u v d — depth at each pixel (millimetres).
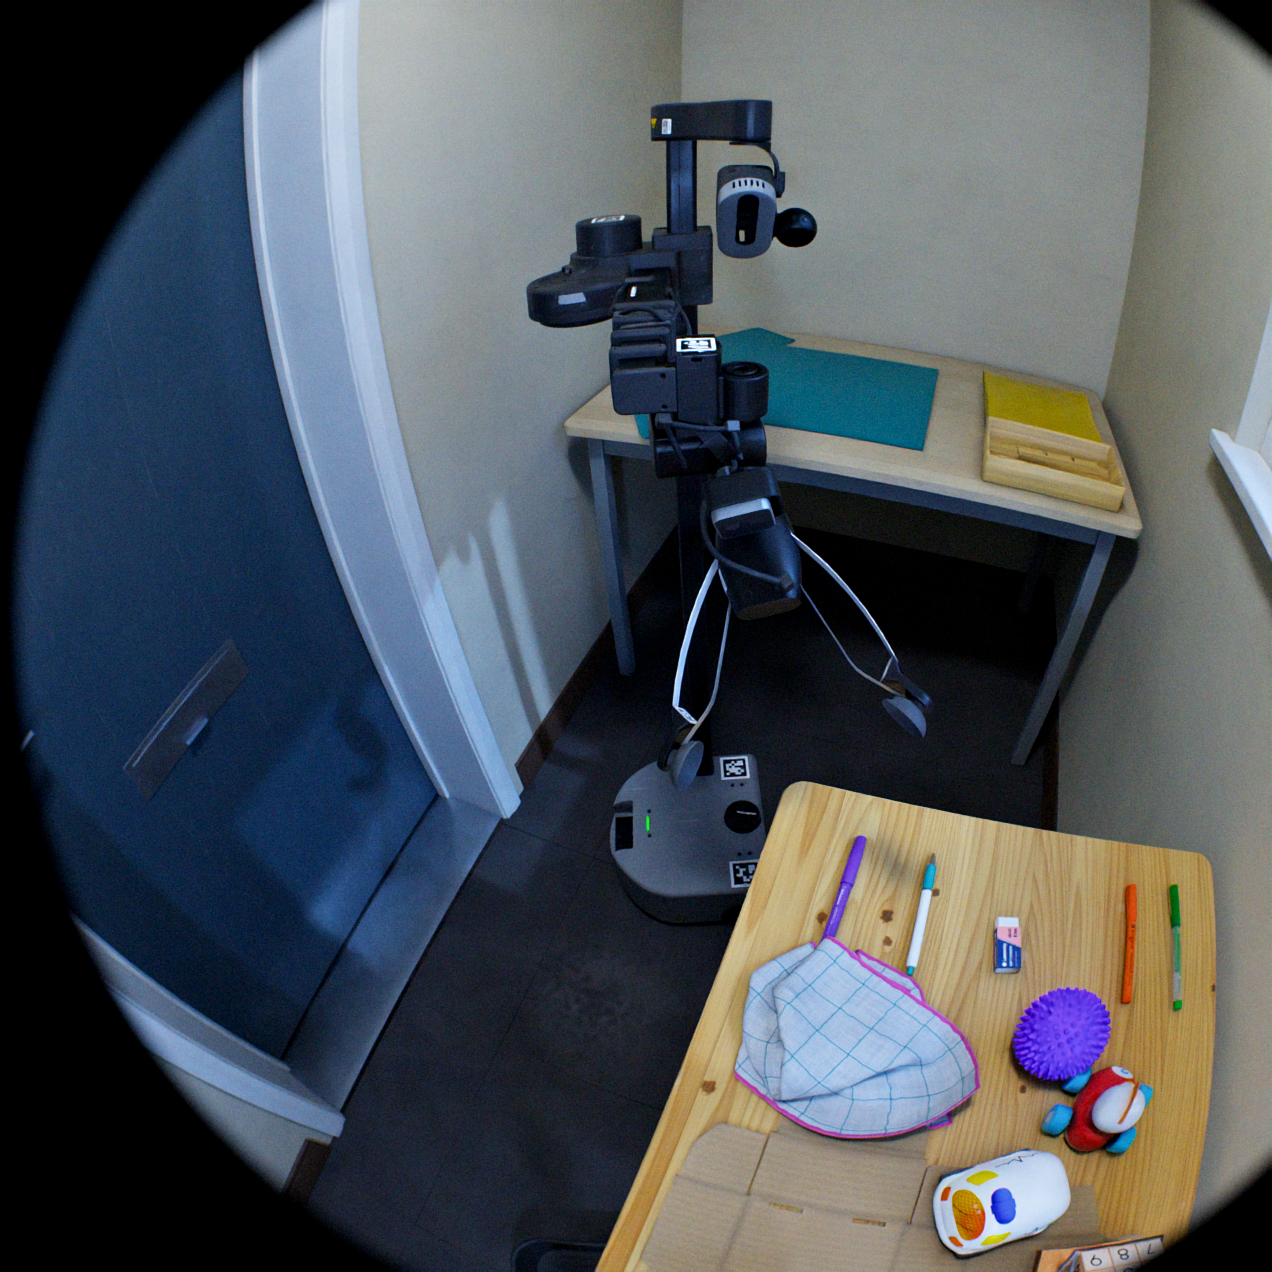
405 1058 1034
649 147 1439
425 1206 775
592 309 723
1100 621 1464
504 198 1015
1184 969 533
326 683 1131
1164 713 956
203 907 798
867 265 1696
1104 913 598
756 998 533
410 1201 775
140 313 540
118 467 583
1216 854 652
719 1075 490
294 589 1012
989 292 1638
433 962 1222
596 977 1245
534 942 1293
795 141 1514
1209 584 862
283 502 945
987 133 1352
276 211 666
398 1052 1041
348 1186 757
